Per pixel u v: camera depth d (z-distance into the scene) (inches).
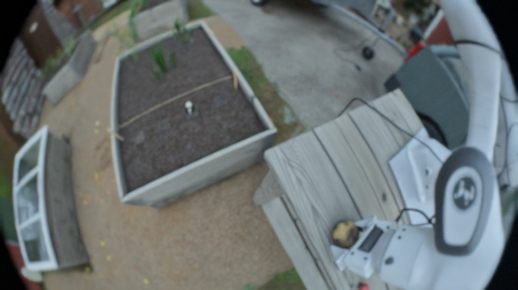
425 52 21.17
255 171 43.29
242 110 32.58
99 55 57.39
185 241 35.68
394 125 14.77
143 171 26.78
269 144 34.26
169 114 31.16
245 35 63.72
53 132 40.11
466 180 2.25
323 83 56.44
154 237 34.91
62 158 32.46
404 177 12.26
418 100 30.53
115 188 37.73
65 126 42.10
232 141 30.21
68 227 25.16
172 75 34.91
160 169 27.34
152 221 36.31
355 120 14.36
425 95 27.52
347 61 64.23
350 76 60.26
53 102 42.48
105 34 69.22
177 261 33.53
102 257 29.29
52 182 24.09
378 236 7.29
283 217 30.96
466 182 2.23
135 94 32.60
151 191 25.55
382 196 11.99
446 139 24.68
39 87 35.99
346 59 64.75
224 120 31.54
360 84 59.33
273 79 54.68
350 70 61.88
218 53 38.34
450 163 3.24
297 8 82.54
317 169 12.40
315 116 50.71
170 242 35.08
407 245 4.60
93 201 35.01
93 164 39.00
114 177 38.77
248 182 42.19
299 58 60.36
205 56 37.63
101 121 44.53
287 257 36.29
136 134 28.99
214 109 32.32
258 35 64.36
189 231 36.69
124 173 26.17
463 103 15.70
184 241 35.65
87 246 29.08
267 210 31.23
